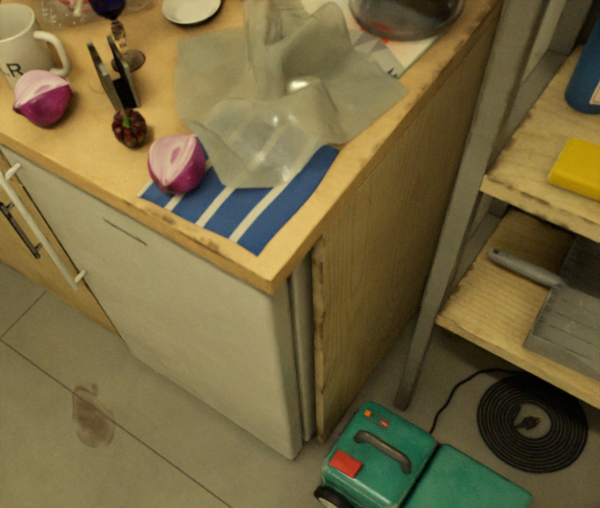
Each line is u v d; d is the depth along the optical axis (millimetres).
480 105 699
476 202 834
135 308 1237
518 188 762
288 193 744
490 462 1465
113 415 1623
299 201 735
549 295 1038
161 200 758
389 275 1175
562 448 1456
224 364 1159
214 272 827
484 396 1534
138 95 850
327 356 1094
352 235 855
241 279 789
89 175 792
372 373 1593
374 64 827
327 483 1347
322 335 997
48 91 787
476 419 1516
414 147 887
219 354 1126
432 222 1253
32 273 1652
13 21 842
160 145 725
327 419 1400
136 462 1557
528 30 598
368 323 1239
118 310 1341
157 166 720
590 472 1430
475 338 1082
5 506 1541
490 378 1560
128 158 798
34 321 1784
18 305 1815
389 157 817
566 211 742
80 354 1718
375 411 1332
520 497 1229
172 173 723
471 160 771
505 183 767
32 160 921
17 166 968
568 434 1476
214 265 807
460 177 805
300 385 1184
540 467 1442
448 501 1241
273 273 695
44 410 1650
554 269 1114
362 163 754
